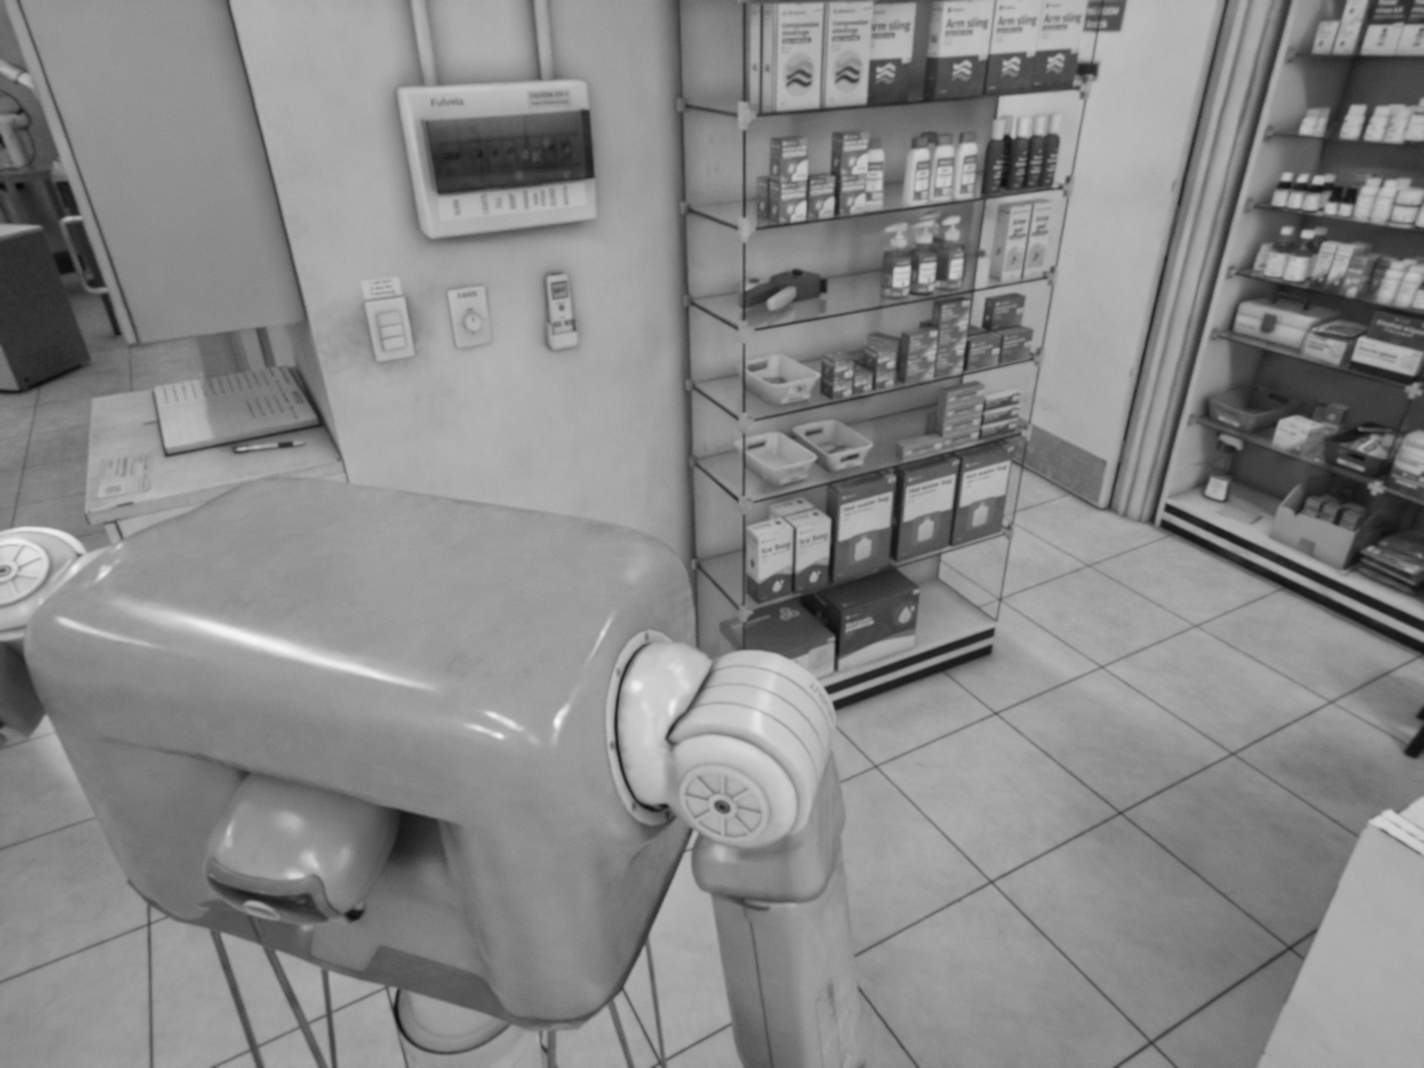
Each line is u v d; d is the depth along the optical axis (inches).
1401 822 35.17
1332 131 113.74
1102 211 126.39
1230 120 109.72
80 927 79.22
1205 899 79.28
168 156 62.40
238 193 65.15
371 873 23.74
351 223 68.08
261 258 67.50
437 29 65.52
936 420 90.67
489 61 67.95
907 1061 67.68
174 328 66.77
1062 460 143.24
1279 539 120.37
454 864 24.48
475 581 24.17
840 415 96.48
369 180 67.45
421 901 26.28
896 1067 67.32
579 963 23.58
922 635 104.38
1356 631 111.62
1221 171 112.05
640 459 88.98
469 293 74.02
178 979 74.73
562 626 22.53
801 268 86.64
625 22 71.36
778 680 22.57
